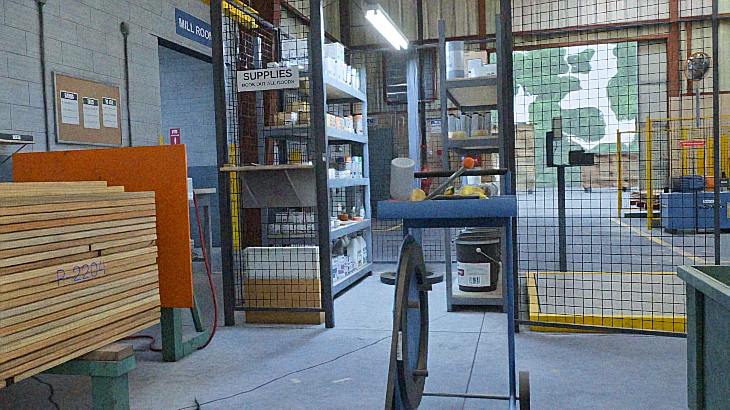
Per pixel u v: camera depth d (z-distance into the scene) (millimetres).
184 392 2806
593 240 8358
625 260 6408
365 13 4291
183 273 3171
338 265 5124
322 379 2920
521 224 11406
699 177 8780
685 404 2452
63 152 3301
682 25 13076
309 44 4404
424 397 2634
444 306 4460
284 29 10636
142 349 3575
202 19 7838
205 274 6475
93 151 3258
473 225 2374
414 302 2013
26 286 2115
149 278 2818
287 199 3932
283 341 3641
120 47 6191
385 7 14534
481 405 2519
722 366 1783
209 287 5648
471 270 4310
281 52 5082
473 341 3493
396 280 1945
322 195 3889
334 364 3151
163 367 3205
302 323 4063
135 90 6418
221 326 4088
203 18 7864
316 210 4456
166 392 2815
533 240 8623
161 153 3165
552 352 3225
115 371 2412
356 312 4364
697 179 8708
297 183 3911
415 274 2303
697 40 13024
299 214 4556
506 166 3586
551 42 13740
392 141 14485
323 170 3879
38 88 5113
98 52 5862
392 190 2151
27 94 4996
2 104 4750
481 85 4138
